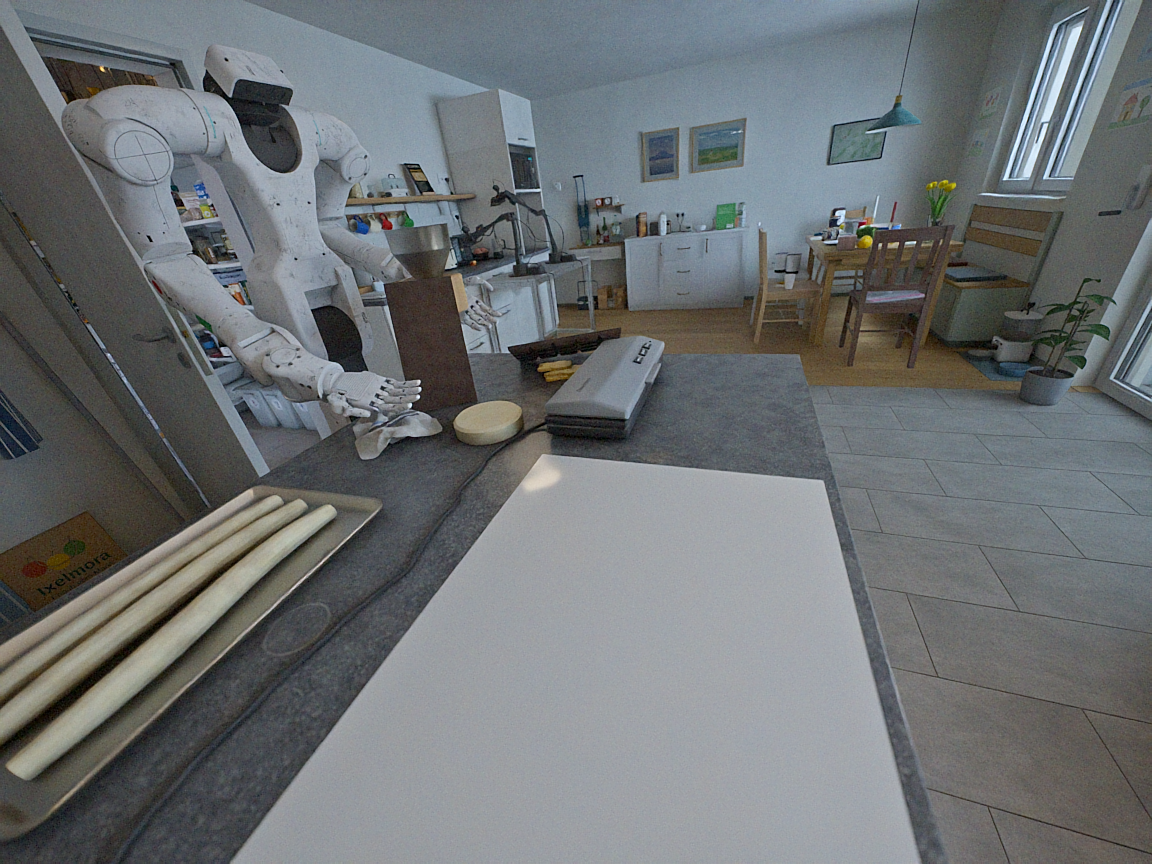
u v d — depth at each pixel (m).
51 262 1.584
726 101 4.393
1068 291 2.584
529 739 0.327
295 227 0.933
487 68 3.670
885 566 1.525
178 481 2.037
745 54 4.173
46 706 0.385
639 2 2.781
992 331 3.076
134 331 1.489
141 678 0.391
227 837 0.294
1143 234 2.127
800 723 0.316
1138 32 2.236
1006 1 3.464
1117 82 2.343
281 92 0.840
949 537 1.610
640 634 0.395
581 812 0.284
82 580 1.754
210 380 1.395
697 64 4.316
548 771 0.307
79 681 0.405
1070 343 2.229
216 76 0.768
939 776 0.989
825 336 3.754
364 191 2.980
